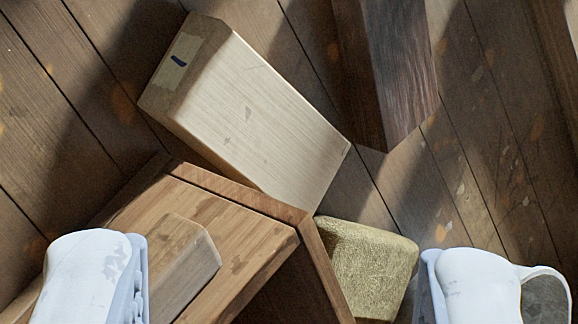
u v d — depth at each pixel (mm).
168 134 526
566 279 876
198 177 505
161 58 510
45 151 477
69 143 485
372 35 582
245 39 545
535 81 755
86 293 155
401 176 672
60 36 466
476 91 705
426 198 698
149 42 502
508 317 156
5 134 459
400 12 594
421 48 616
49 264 162
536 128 774
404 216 686
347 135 623
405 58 608
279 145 554
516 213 786
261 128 541
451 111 691
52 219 490
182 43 507
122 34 489
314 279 494
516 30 720
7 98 455
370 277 629
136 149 514
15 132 463
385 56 595
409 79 616
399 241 645
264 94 536
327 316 513
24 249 483
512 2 707
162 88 501
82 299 154
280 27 561
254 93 531
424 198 696
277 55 565
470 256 166
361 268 620
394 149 659
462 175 721
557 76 763
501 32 708
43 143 475
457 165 713
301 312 528
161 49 508
